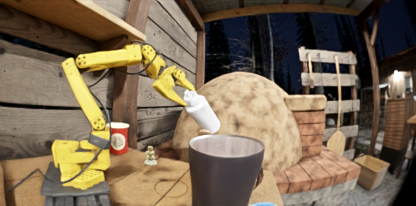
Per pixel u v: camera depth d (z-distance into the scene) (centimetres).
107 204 13.7
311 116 58.9
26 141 18.3
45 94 27.5
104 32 40.3
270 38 389.9
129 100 57.1
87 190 14.7
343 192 25.1
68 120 35.7
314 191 32.5
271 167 49.3
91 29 36.8
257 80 75.8
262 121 57.1
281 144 52.6
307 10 130.0
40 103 25.5
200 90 89.2
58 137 30.6
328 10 117.2
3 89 12.3
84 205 11.4
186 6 125.1
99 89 50.5
